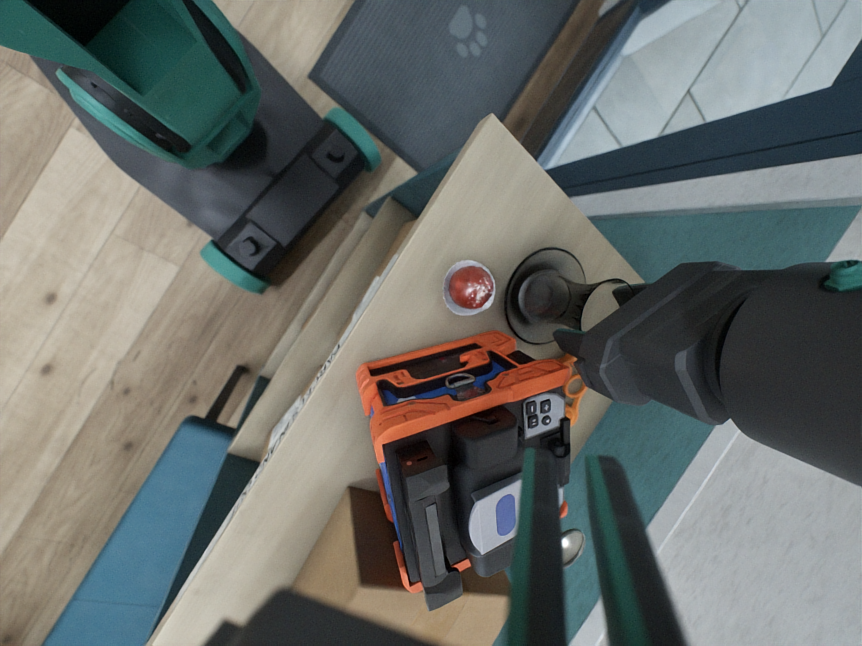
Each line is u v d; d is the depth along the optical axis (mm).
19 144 788
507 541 221
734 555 284
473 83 1124
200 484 713
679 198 502
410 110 1075
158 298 963
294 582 316
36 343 891
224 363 1070
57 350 910
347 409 296
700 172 514
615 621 52
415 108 1078
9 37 209
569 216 329
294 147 847
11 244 826
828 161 368
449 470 216
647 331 178
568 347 258
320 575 275
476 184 286
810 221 364
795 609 247
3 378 884
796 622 243
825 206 359
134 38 309
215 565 288
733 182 446
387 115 1054
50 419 943
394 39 1008
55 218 842
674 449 358
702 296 177
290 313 1104
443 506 222
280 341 1029
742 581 274
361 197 1092
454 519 229
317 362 677
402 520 212
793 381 111
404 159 1106
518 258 320
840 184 346
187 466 694
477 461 194
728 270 184
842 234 336
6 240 821
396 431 193
